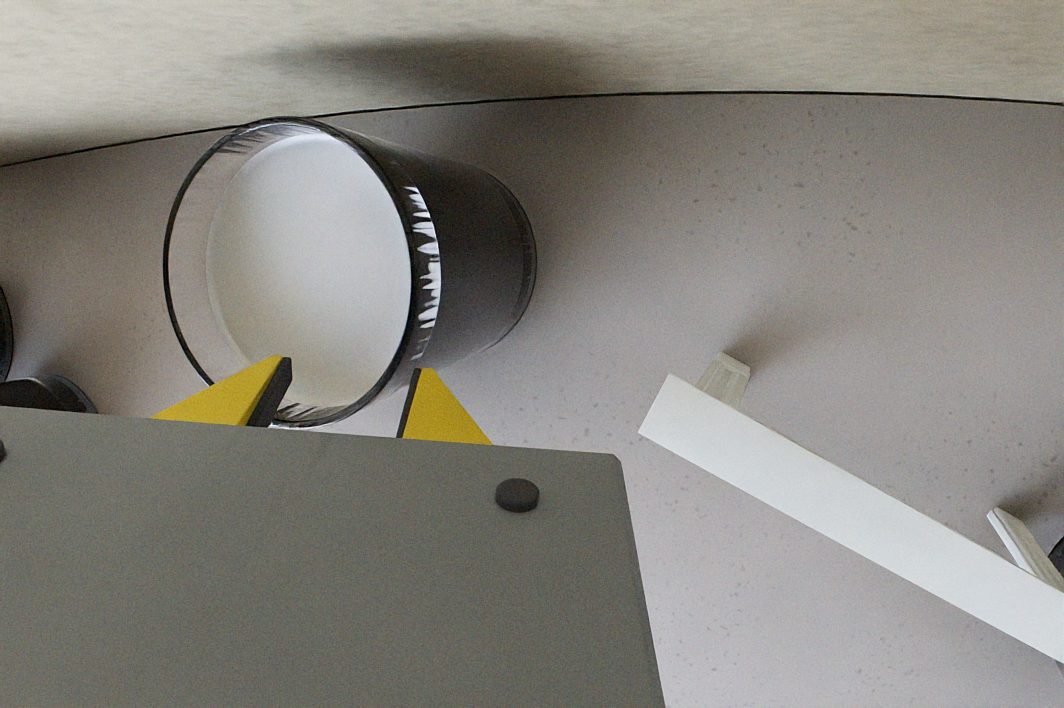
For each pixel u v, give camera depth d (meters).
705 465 0.166
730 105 0.252
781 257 0.263
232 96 0.218
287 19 0.146
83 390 0.306
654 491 0.288
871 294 0.263
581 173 0.262
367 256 0.191
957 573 0.166
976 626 0.289
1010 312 0.259
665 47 0.192
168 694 0.066
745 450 0.164
